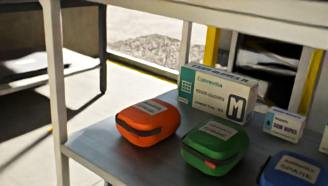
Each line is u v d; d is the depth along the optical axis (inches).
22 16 91.40
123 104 82.50
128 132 28.73
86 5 74.43
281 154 24.96
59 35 25.38
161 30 263.74
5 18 87.70
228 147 25.42
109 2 20.18
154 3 18.05
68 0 70.16
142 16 318.17
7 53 81.91
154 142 29.09
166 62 182.05
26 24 93.06
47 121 71.33
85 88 90.21
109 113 77.25
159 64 177.41
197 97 37.35
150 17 316.47
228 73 36.44
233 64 52.06
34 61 77.94
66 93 86.05
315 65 35.12
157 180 25.11
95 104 81.22
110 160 27.06
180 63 42.47
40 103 79.31
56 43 25.38
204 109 37.22
